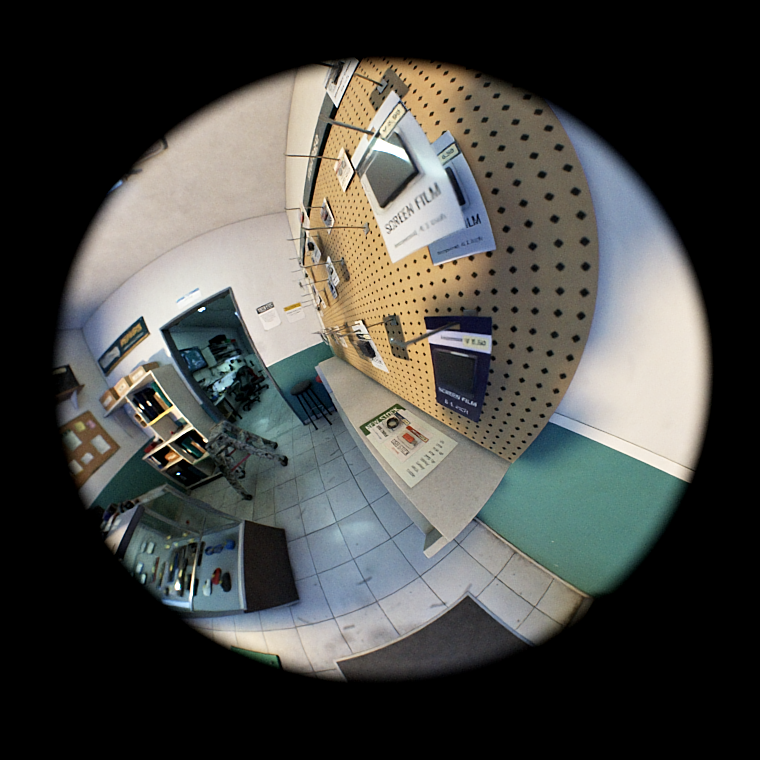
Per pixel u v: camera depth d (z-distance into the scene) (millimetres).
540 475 136
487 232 82
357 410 531
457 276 151
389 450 338
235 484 654
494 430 206
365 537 499
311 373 1634
